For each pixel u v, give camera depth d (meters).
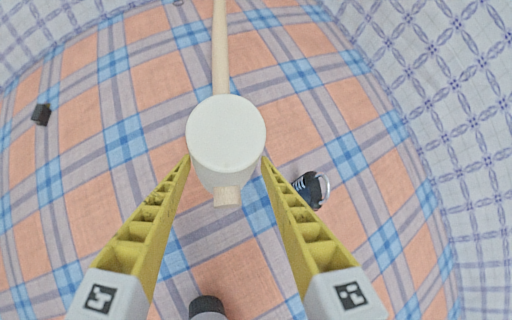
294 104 0.303
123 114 0.254
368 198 0.281
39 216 0.188
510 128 0.133
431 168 0.306
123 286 0.051
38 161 0.208
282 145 0.280
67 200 0.206
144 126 0.255
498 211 0.173
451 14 0.164
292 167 0.274
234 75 0.301
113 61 0.276
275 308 0.219
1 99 0.208
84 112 0.244
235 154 0.144
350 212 0.270
